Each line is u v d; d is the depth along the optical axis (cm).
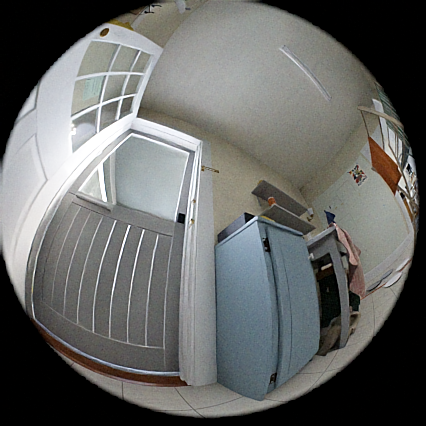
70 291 29.2
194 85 129.0
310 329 24.2
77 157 49.8
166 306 52.9
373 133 72.6
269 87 122.6
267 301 30.5
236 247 54.3
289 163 225.4
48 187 29.8
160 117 145.6
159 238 75.2
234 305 41.5
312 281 41.3
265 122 169.1
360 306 30.2
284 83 111.3
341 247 63.3
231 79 120.7
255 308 32.9
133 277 54.6
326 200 202.5
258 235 45.1
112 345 24.2
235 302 41.8
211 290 54.3
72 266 37.5
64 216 46.5
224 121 173.7
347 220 148.0
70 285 31.1
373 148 28.5
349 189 152.1
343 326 17.3
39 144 14.7
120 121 85.3
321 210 209.9
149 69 67.4
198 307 46.6
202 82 125.7
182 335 39.6
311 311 30.3
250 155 214.3
